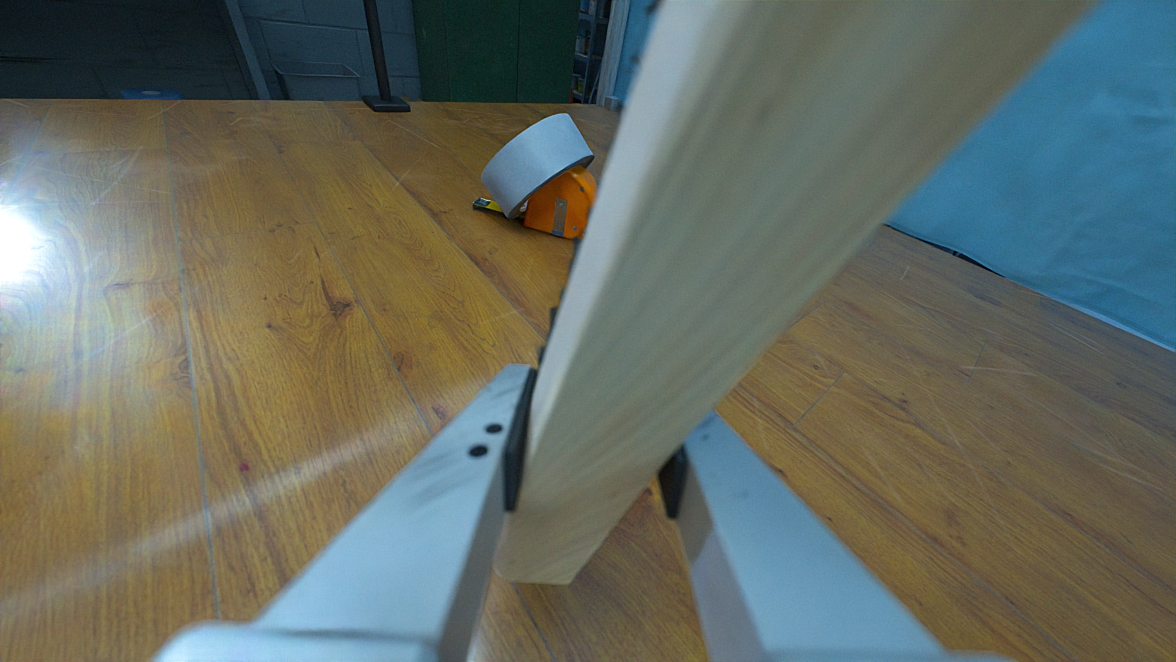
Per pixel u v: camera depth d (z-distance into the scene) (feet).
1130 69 1.343
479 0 6.575
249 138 1.498
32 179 1.054
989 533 0.705
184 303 0.806
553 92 8.529
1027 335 1.322
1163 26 1.270
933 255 1.765
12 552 0.461
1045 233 1.578
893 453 0.814
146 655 0.416
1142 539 0.750
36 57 4.998
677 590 0.551
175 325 0.759
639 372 0.164
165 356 0.702
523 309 0.976
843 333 1.137
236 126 1.568
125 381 0.652
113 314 0.754
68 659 0.404
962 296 1.476
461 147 1.816
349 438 0.642
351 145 1.613
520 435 0.233
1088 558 0.699
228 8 4.510
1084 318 1.511
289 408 0.665
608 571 0.555
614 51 2.840
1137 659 0.580
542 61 7.941
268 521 0.532
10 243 0.854
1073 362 1.233
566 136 1.098
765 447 0.771
